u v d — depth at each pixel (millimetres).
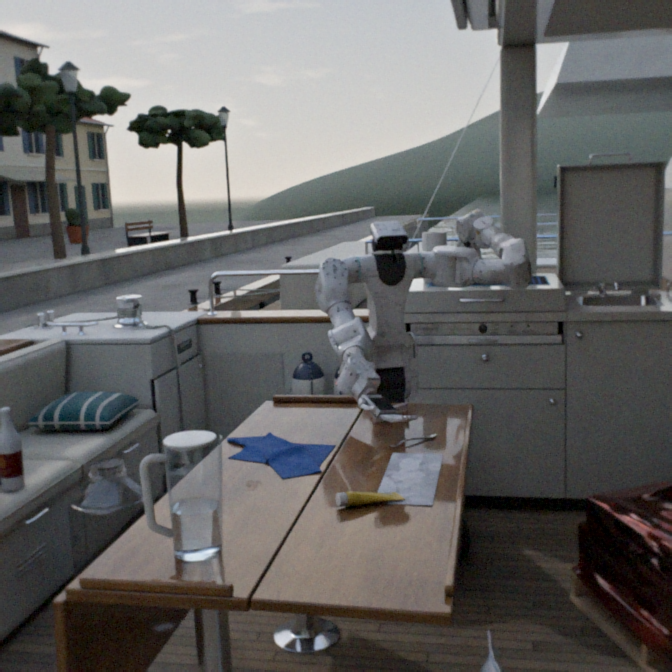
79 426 3484
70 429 3510
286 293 6731
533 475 3616
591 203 4003
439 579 1542
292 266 6703
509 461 3626
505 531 3474
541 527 3499
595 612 2750
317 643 2650
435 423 2558
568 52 5877
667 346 3416
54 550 3002
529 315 3483
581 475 3576
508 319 3502
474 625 2740
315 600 1473
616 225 4003
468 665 2513
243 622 2821
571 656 2538
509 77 4049
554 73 7016
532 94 4044
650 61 5760
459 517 1778
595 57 5837
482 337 3554
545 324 3494
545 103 7347
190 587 1503
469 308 3531
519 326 3516
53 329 4219
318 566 1605
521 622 2747
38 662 2626
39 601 2913
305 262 6820
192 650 2659
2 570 2687
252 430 2546
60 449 3287
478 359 3574
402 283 3067
